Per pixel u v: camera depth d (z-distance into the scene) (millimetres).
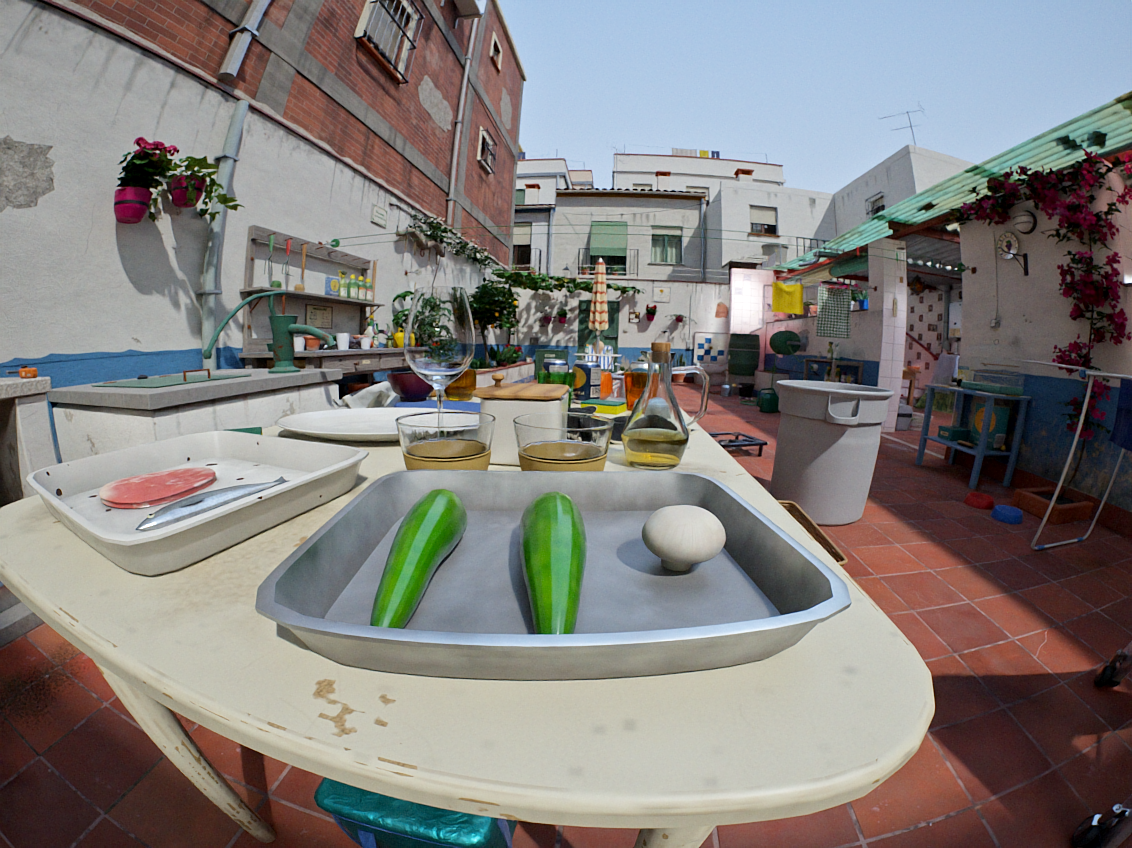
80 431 1023
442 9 3640
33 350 924
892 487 2220
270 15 1510
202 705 106
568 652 142
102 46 648
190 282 1745
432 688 145
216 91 1447
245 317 2175
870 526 1692
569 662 146
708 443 623
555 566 201
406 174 4020
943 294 6033
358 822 289
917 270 4839
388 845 296
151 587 172
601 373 1068
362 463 470
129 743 381
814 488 1728
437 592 216
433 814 305
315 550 196
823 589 171
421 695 140
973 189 2065
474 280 6576
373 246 3585
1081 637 621
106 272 1225
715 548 229
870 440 1648
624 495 348
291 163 2288
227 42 1348
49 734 271
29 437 654
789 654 165
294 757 101
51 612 117
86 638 114
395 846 293
